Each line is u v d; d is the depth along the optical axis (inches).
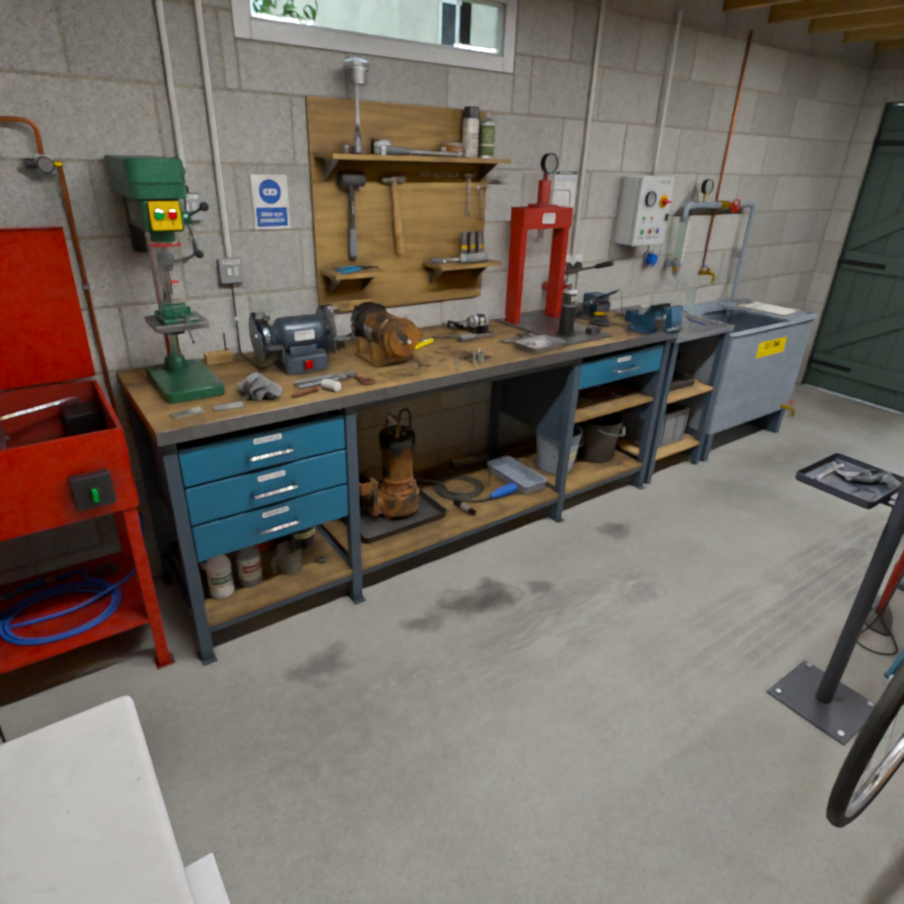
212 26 77.20
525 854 63.25
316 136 88.76
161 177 67.75
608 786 70.42
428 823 65.80
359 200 96.13
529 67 105.47
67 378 80.92
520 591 101.20
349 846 63.34
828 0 125.57
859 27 136.51
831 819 49.83
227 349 91.39
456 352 99.52
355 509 90.37
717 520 123.42
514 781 70.56
